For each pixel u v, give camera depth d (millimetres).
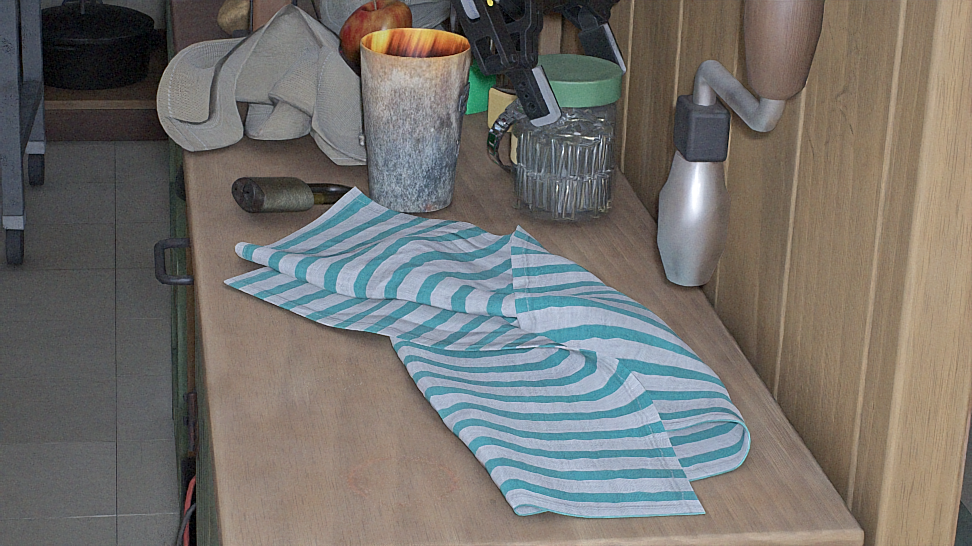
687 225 1204
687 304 1347
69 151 4332
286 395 1198
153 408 3225
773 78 1049
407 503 1083
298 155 1591
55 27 4401
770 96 1057
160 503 2944
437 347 1242
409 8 2018
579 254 1422
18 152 3663
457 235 1415
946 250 1026
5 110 3635
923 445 1062
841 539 1075
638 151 1567
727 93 1129
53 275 3706
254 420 1166
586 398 1197
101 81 4423
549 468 1114
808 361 1181
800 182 1189
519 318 1265
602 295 1294
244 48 1592
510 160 1599
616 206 1513
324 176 1549
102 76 4419
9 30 3588
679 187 1203
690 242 1207
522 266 1352
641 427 1163
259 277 1352
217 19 2101
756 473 1130
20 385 3282
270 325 1290
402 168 1462
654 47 1514
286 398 1194
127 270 3741
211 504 1595
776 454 1153
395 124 1449
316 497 1086
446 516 1072
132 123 4397
